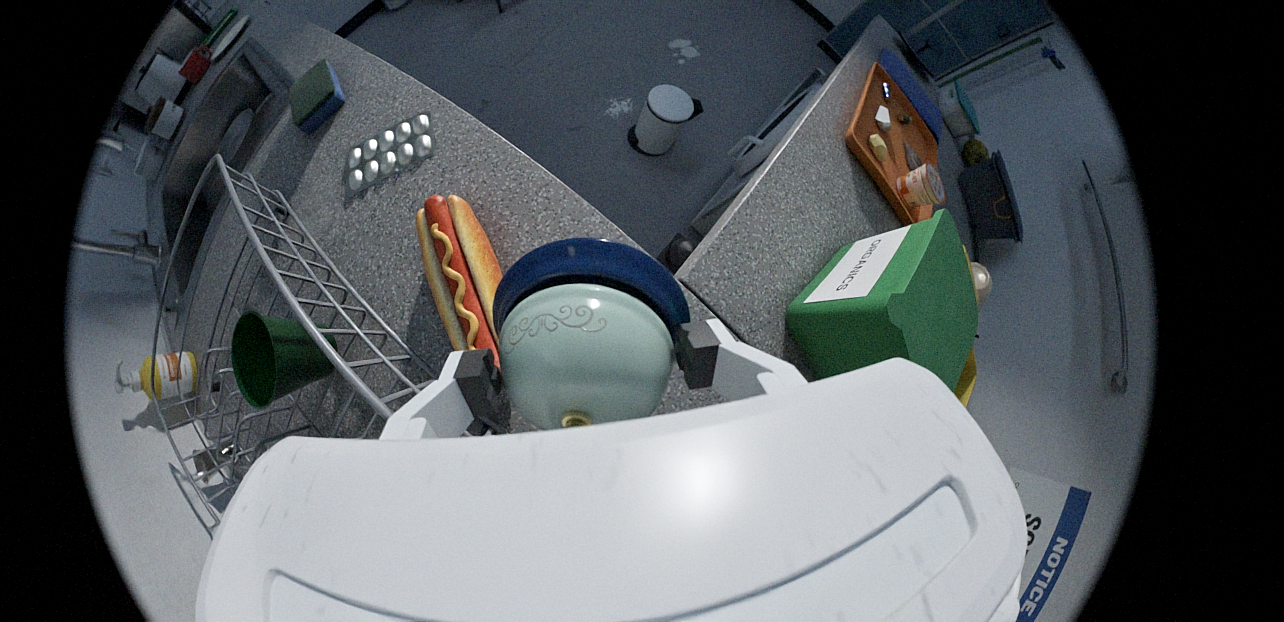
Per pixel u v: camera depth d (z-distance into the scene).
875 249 0.231
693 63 1.204
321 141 0.218
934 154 0.333
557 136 1.133
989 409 0.285
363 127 0.227
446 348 0.254
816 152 0.303
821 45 1.306
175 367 0.136
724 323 0.294
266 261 0.115
